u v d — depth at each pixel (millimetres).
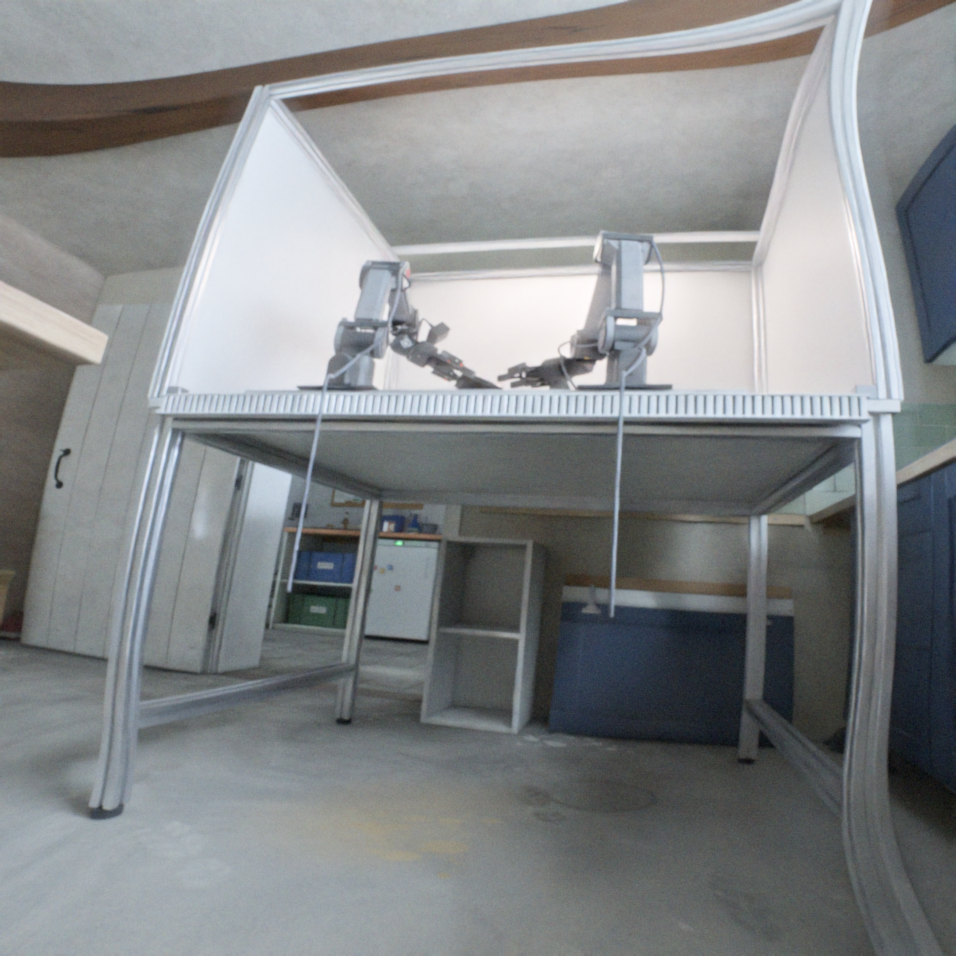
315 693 2357
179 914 756
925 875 1033
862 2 1078
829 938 831
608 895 846
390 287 1275
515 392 1023
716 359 2021
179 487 2692
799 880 937
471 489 1938
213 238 1260
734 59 1504
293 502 5559
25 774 1143
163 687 2149
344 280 1895
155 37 1715
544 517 2431
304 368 1695
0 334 511
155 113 1818
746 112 1847
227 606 2648
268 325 1523
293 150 1556
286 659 3203
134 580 1072
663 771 1570
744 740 1660
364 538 2044
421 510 5280
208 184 2440
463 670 2301
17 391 2825
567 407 957
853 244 981
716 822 1166
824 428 907
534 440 1218
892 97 1749
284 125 1479
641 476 1527
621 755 1731
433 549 4518
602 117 1955
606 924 776
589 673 2054
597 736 1962
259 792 1192
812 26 1119
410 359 1614
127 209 2621
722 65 1525
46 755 1240
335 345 1147
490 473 1626
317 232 1722
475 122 2028
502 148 2166
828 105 1061
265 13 1605
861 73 1677
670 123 1949
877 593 841
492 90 1858
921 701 1165
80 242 2919
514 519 2454
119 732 1003
